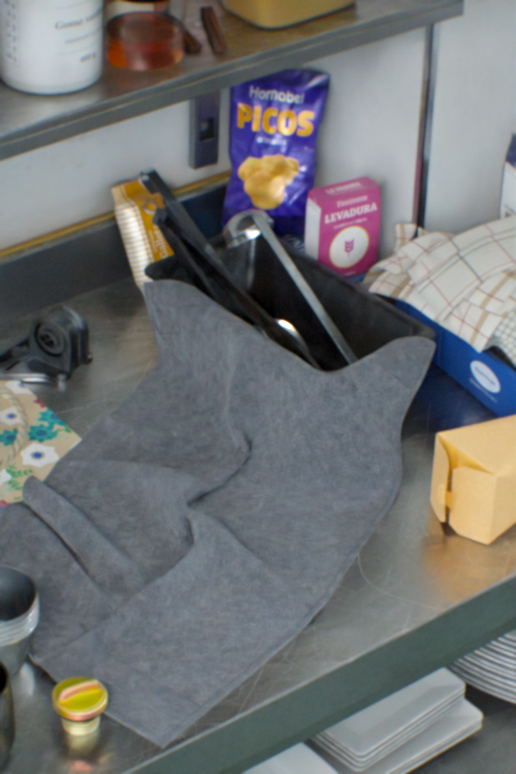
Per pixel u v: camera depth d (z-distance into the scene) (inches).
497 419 89.18
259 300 101.36
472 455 86.68
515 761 100.57
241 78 85.32
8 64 81.57
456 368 96.97
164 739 77.99
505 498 86.92
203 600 84.37
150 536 87.56
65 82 81.46
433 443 93.60
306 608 83.81
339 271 101.15
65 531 86.04
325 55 87.62
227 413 92.49
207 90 84.50
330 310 97.74
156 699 79.71
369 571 86.38
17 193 98.15
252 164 102.74
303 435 90.50
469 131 99.15
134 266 101.36
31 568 85.61
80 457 91.51
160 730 78.36
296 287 99.06
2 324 100.42
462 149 99.50
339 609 84.42
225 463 91.24
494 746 101.37
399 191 100.43
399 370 91.70
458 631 85.86
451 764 100.33
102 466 90.39
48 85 81.39
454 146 99.03
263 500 89.71
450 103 97.32
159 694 79.93
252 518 88.70
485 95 98.56
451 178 100.07
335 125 102.65
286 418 91.08
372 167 101.47
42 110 80.70
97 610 83.10
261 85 101.89
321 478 90.52
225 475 90.36
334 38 87.45
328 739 98.20
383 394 91.27
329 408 89.93
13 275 99.32
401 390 91.94
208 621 83.38
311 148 102.39
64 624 82.99
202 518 86.07
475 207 102.28
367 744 97.46
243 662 81.51
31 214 99.36
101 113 81.65
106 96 81.75
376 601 84.87
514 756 100.85
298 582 85.43
